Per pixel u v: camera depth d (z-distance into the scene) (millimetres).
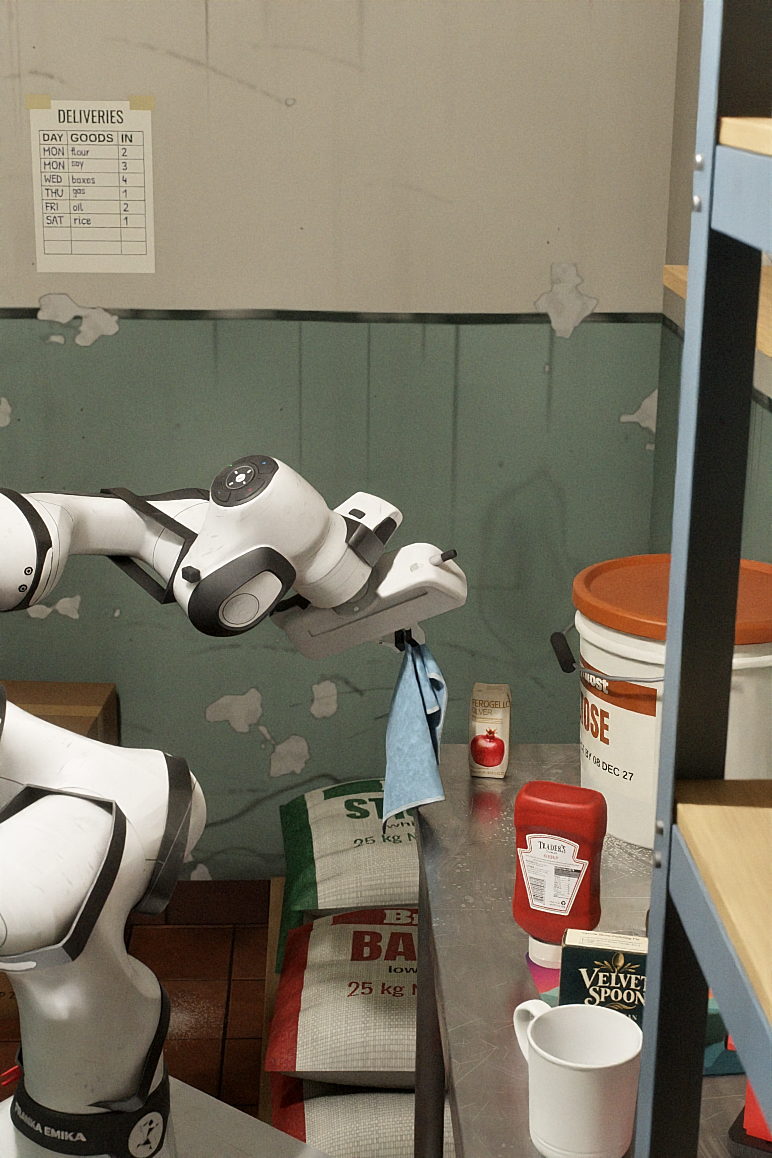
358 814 3110
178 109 3071
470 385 3233
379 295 3178
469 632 3370
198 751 3417
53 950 1240
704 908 878
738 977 807
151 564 1801
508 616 3364
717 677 971
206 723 3401
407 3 3036
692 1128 1053
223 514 1694
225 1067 3037
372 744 3428
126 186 3103
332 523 1756
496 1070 1456
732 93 881
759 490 2505
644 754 1831
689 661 968
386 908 2769
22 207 3108
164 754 1423
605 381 3241
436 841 1876
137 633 3343
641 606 1839
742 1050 800
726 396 926
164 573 1769
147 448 3241
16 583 1588
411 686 1909
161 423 3229
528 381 3235
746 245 903
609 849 1862
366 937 2676
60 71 3045
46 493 1691
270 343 3195
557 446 3272
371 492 3283
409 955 2624
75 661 3354
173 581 1742
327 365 3211
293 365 3208
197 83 3060
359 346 3203
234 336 3189
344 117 3086
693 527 946
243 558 1704
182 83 3059
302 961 2666
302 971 2617
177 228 3129
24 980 1291
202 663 3366
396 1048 2467
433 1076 2193
